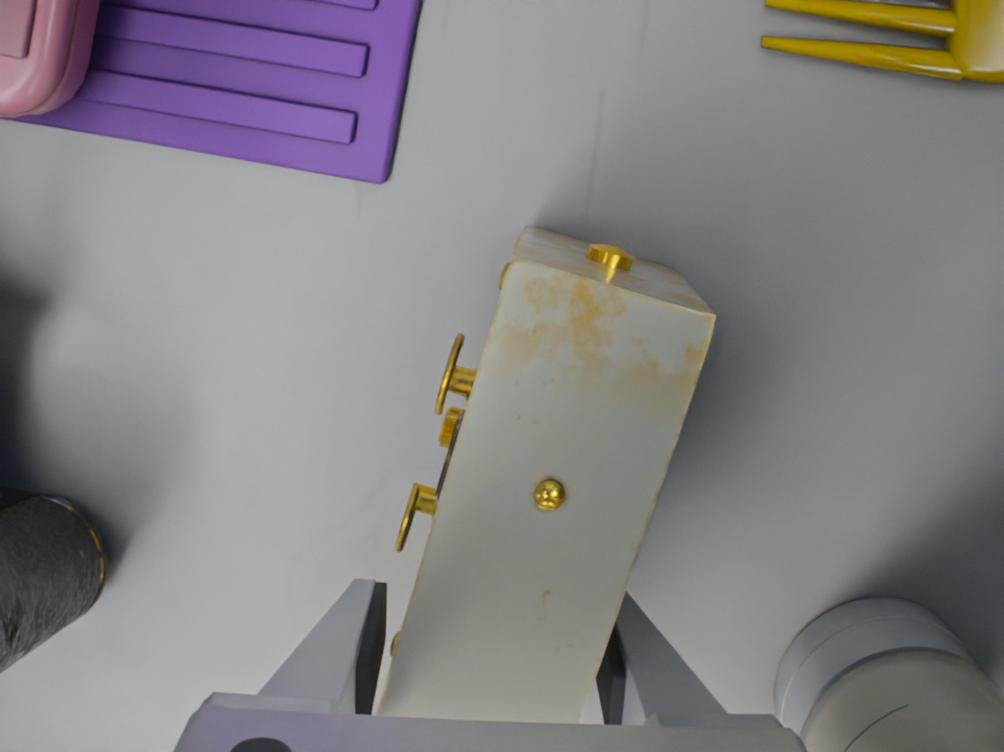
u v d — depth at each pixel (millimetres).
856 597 225
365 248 219
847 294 215
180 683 236
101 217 221
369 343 222
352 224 218
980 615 224
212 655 234
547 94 212
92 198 220
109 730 239
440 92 213
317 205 218
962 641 225
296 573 230
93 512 231
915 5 206
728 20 208
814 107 210
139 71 213
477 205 216
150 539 231
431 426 224
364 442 225
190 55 212
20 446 229
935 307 215
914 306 215
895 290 215
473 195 216
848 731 185
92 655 236
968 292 214
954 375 217
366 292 220
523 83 212
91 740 239
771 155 212
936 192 211
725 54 209
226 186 218
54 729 239
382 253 219
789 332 217
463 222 217
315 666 159
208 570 231
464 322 220
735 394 220
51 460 229
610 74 211
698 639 228
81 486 230
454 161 215
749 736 123
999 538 221
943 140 210
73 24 197
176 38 210
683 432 221
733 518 224
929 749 165
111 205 220
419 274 219
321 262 220
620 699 168
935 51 202
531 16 210
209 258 221
